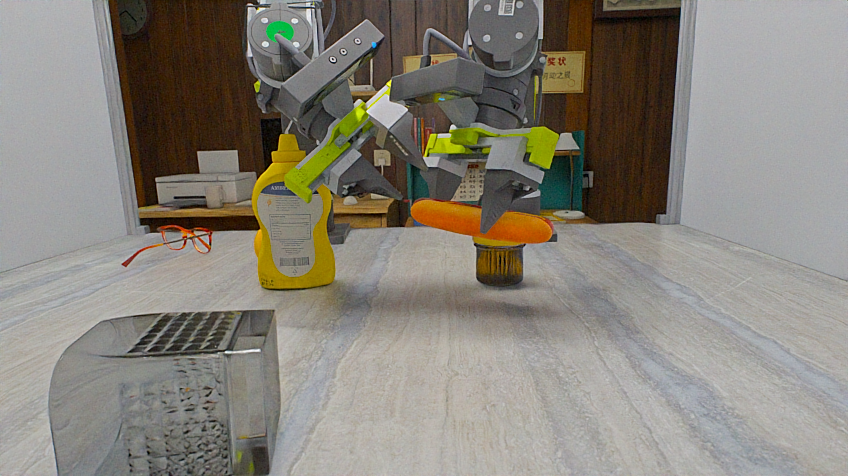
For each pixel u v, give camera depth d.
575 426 0.287
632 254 0.703
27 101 0.761
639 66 2.432
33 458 0.272
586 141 2.518
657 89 2.448
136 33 2.493
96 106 0.913
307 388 0.342
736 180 0.750
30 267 0.736
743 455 0.256
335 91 0.467
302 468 0.257
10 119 0.730
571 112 2.492
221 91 2.574
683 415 0.295
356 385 0.344
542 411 0.304
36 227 0.773
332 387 0.342
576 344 0.401
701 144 0.849
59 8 0.829
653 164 2.522
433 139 0.556
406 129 0.521
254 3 2.475
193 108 2.598
